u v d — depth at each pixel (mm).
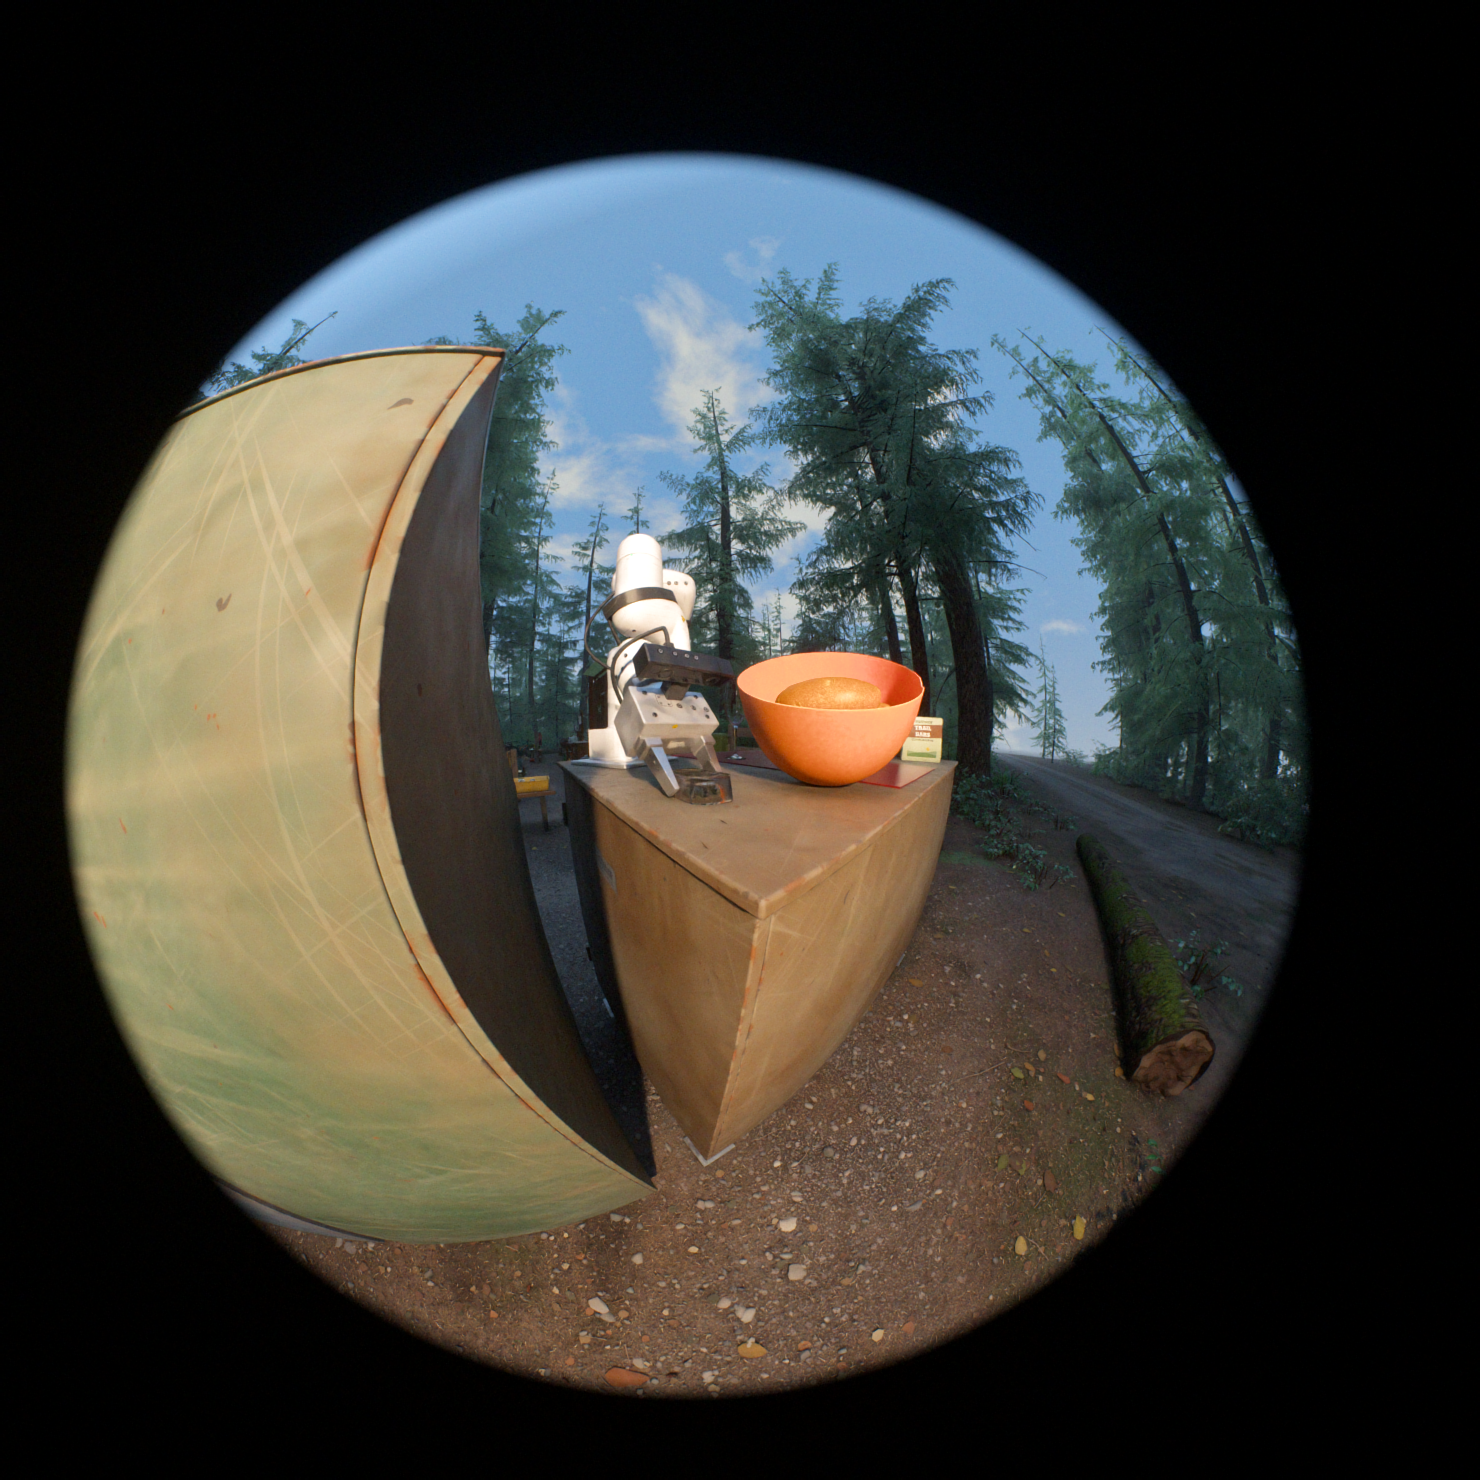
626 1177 118
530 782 2544
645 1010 335
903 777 399
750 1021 148
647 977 294
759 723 314
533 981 204
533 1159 60
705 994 177
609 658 600
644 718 278
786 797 293
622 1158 141
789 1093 362
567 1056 208
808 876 126
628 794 314
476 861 125
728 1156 296
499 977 103
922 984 734
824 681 248
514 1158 53
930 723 693
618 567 357
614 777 439
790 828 195
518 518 10253
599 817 380
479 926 100
